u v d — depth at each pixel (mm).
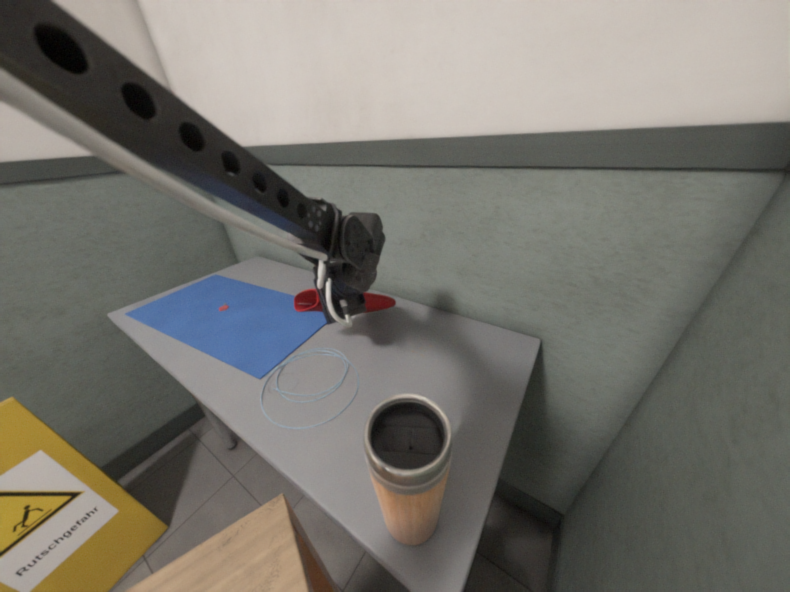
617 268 474
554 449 748
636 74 362
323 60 592
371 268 418
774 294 295
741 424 286
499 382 515
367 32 518
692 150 361
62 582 751
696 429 355
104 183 870
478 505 349
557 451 745
